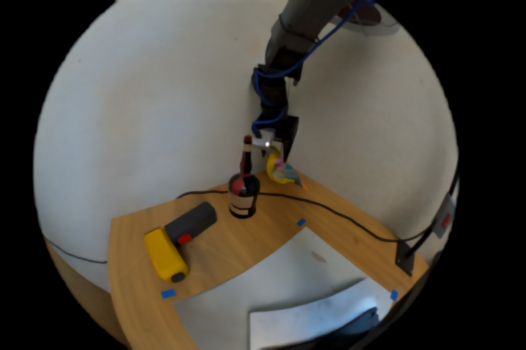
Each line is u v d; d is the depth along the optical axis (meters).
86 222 0.163
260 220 0.260
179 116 0.257
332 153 0.337
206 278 0.149
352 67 0.192
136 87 0.168
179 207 0.274
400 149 0.157
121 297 0.066
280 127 0.278
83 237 0.150
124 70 0.130
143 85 0.176
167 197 0.324
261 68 0.198
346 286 0.114
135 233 0.189
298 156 0.450
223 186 0.355
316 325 0.064
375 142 0.217
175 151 0.288
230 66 0.260
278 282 0.146
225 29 0.194
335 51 0.204
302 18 0.069
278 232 0.233
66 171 0.096
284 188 0.359
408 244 0.116
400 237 0.151
